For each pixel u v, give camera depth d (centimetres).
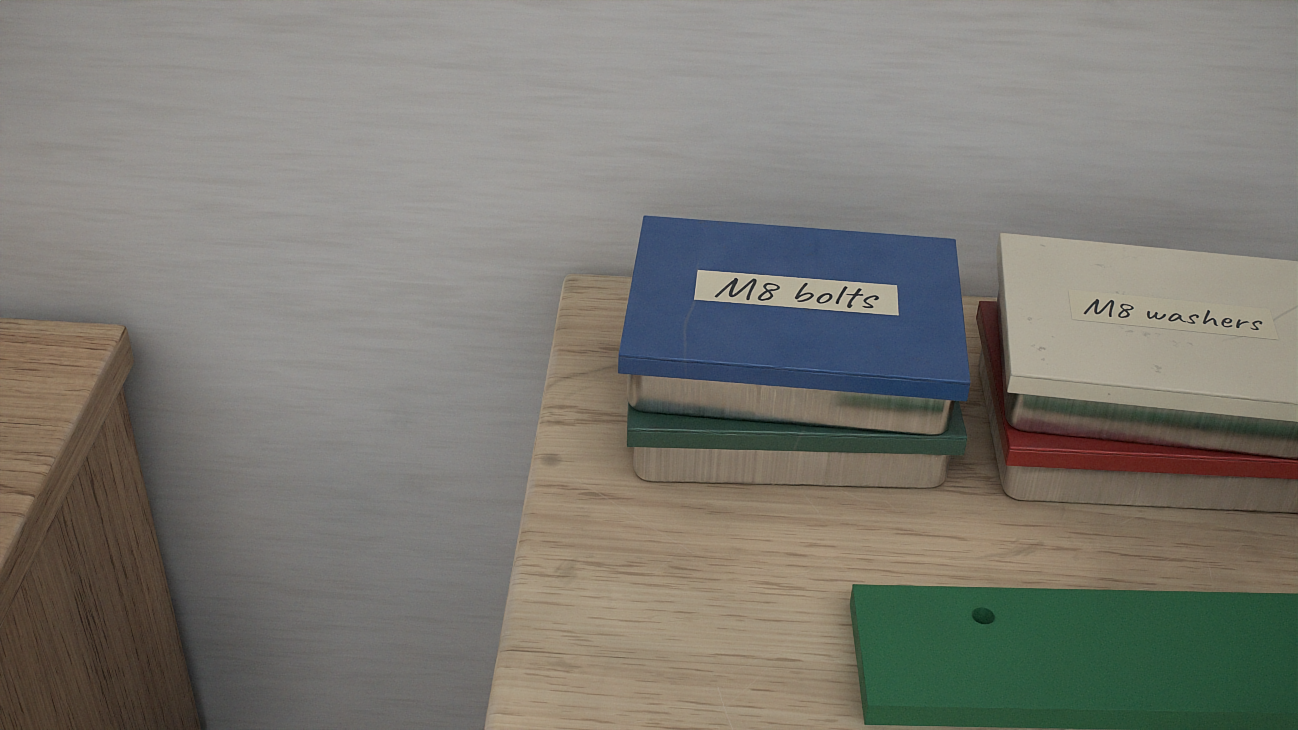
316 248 66.3
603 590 51.5
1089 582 52.3
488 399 70.8
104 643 69.5
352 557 77.4
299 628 80.8
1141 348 53.3
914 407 52.8
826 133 61.6
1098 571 52.8
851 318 54.2
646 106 61.3
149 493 75.6
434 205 64.7
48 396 64.0
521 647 49.5
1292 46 58.1
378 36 60.1
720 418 54.1
